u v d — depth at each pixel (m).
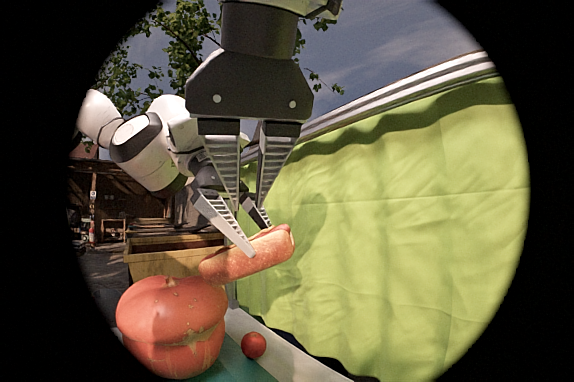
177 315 0.333
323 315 0.462
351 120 0.396
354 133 0.427
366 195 0.407
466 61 0.233
